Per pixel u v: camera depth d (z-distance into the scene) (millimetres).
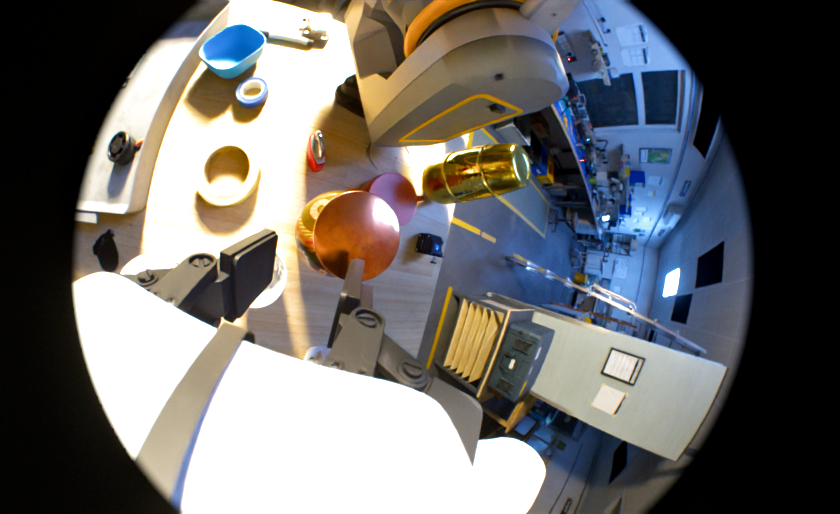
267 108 209
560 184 2562
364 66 185
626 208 2535
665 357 613
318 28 179
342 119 285
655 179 1613
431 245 379
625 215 2775
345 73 260
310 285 312
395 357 58
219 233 213
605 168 2202
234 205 219
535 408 4144
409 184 323
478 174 258
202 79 121
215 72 121
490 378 1318
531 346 1131
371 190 289
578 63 914
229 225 221
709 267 815
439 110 153
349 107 276
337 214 105
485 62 89
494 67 88
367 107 210
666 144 976
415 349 474
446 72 109
